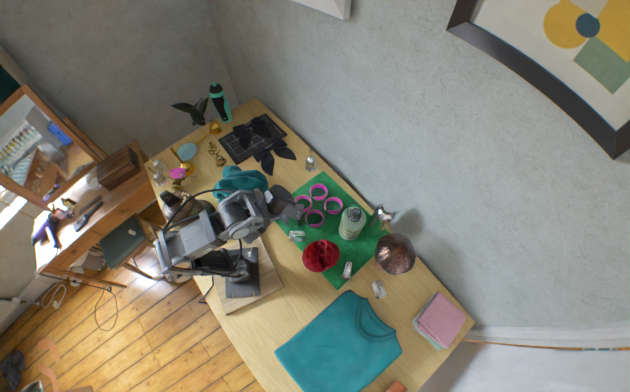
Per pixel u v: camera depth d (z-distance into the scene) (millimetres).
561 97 214
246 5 739
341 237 863
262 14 706
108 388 1150
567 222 312
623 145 166
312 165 967
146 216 1761
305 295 776
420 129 518
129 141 1300
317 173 992
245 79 1268
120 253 1162
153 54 1021
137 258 1599
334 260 731
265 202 493
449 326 670
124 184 1021
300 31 624
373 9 396
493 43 251
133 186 1014
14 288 1139
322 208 915
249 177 867
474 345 810
